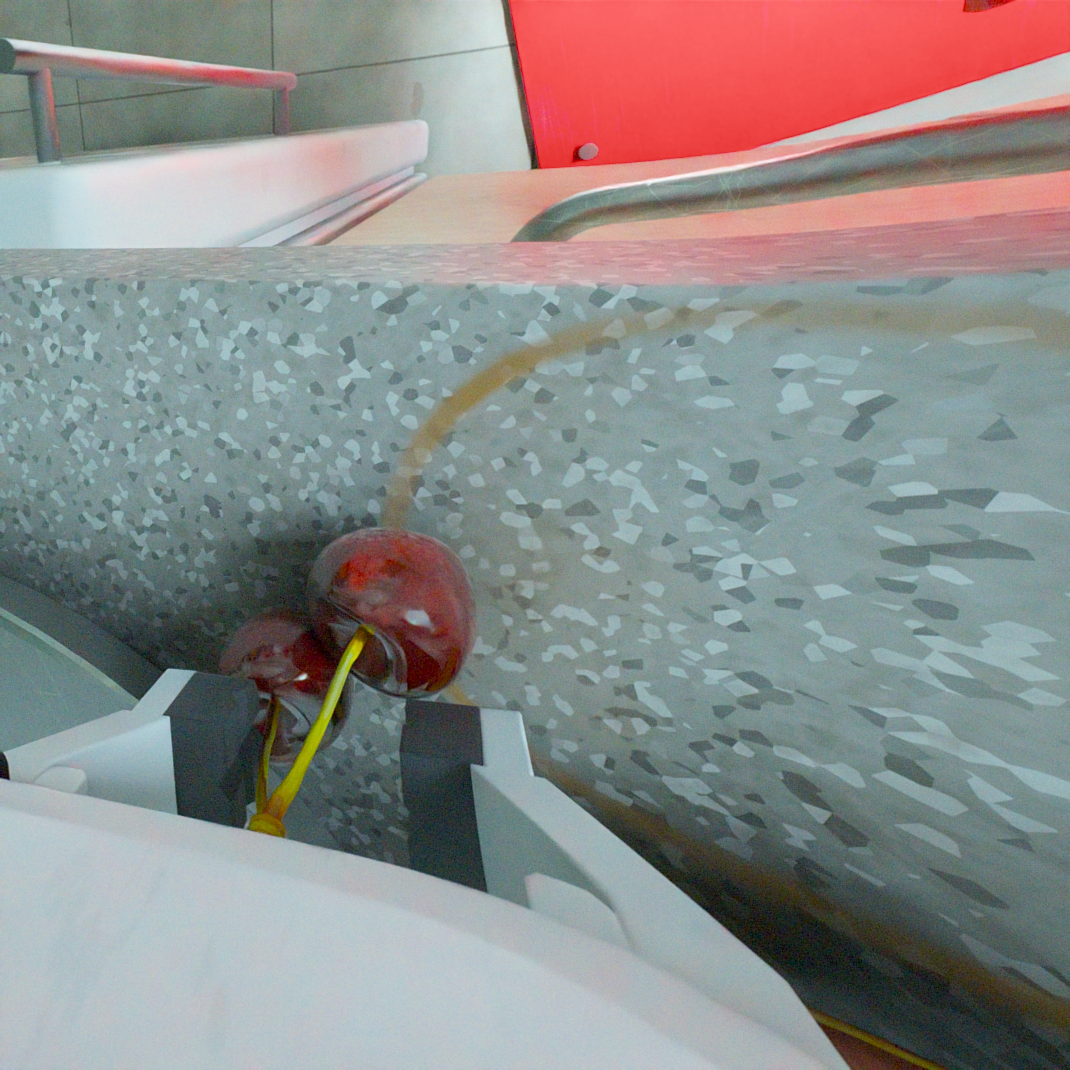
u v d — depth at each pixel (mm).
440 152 913
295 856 60
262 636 122
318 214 514
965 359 88
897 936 112
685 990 51
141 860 60
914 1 718
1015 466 90
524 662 122
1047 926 106
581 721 121
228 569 147
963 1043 114
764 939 120
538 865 74
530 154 868
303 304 120
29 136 1207
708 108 775
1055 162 161
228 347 130
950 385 89
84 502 161
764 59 751
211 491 142
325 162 474
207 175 309
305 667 117
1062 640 94
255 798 109
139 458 149
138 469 150
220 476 140
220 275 132
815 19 735
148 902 56
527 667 122
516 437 110
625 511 107
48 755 91
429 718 95
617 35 788
